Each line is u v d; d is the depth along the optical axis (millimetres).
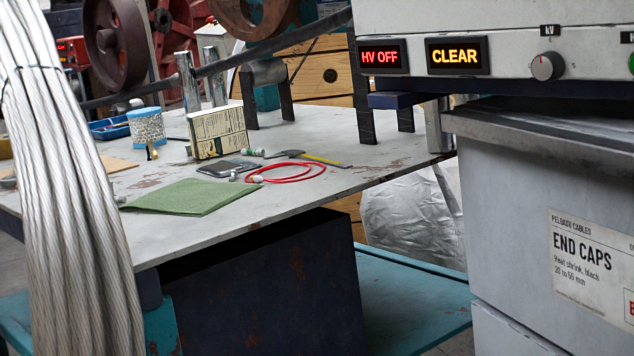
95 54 2373
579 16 746
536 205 888
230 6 1697
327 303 1173
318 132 1537
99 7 2277
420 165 1184
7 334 1637
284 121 1717
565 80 806
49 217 838
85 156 883
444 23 888
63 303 822
